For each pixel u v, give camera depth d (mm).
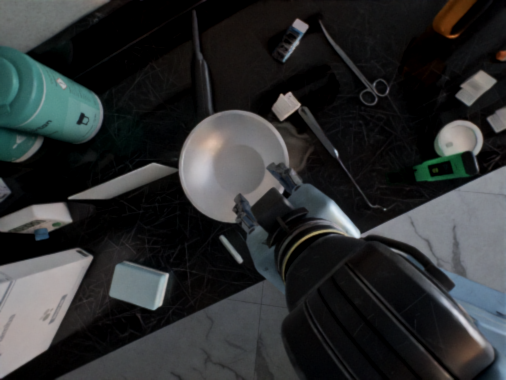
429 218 1316
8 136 516
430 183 494
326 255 202
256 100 535
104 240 568
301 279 204
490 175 1287
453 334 126
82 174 576
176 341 1454
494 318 903
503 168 1281
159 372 1463
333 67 518
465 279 1149
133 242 560
